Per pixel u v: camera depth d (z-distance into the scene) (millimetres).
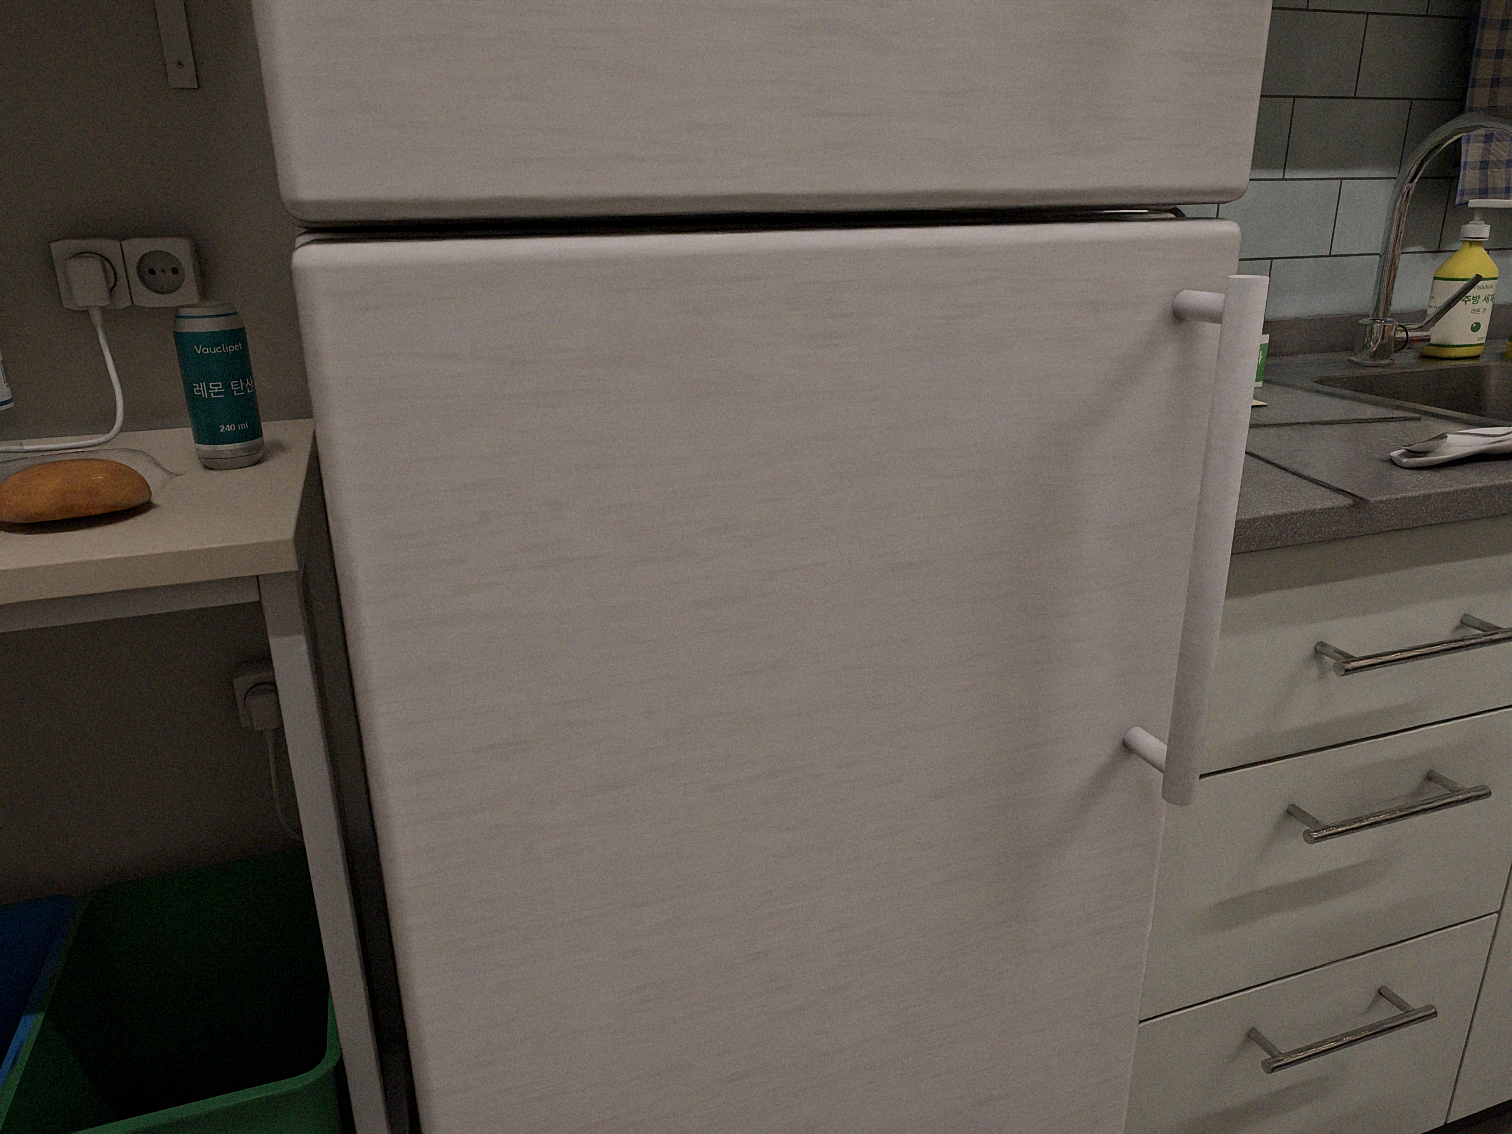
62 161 960
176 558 694
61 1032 936
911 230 586
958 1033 787
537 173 509
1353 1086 1078
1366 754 925
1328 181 1423
